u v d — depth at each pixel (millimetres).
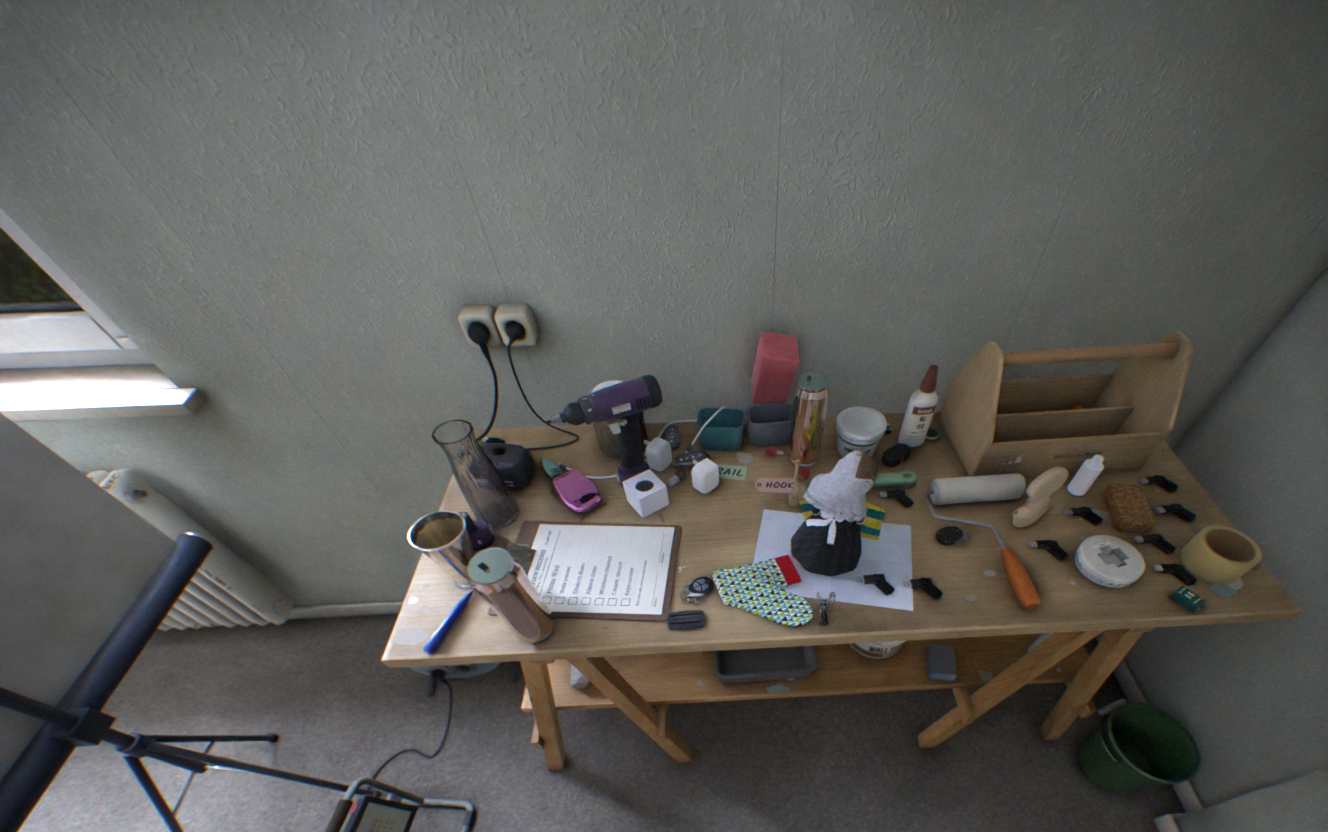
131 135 807
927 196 934
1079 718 1630
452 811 1477
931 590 932
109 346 1136
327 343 1083
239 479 1353
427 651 863
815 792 1503
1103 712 1448
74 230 901
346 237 933
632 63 775
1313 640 1135
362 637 1807
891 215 955
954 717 1425
